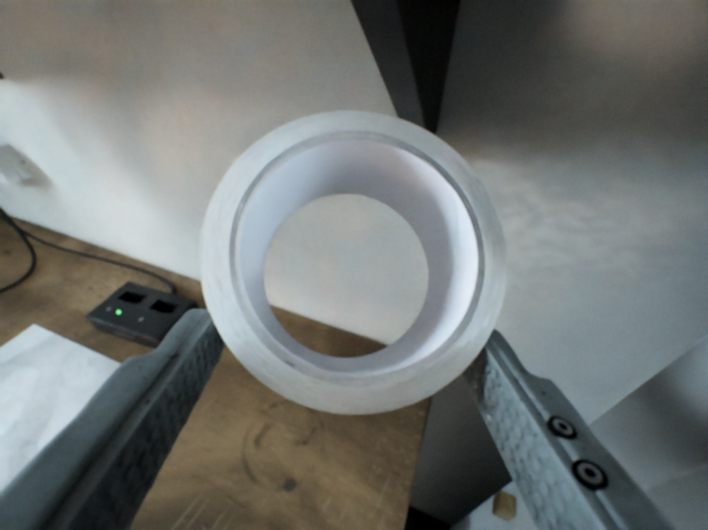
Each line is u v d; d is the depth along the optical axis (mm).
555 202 244
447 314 112
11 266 559
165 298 460
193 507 307
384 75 137
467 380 111
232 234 95
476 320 100
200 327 96
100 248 600
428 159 109
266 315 111
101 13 290
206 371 100
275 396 390
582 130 209
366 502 311
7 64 383
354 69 238
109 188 472
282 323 473
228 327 90
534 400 81
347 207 324
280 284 461
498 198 259
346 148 111
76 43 323
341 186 142
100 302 500
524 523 202
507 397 86
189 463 334
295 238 385
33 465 55
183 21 265
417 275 347
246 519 300
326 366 100
